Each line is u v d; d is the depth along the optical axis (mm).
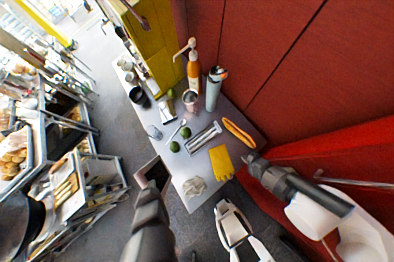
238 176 950
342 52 174
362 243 165
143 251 102
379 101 168
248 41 306
